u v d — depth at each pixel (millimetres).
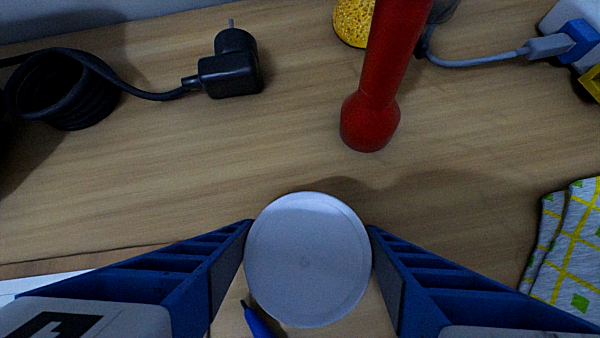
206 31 249
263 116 199
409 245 96
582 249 137
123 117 209
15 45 262
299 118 196
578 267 134
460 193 162
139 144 196
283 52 229
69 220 173
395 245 96
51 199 181
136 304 53
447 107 191
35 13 248
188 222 166
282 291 97
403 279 70
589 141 171
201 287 68
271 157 183
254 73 186
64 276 153
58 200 180
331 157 179
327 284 97
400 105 195
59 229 171
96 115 204
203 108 207
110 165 190
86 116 198
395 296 74
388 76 121
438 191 163
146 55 240
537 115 182
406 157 175
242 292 146
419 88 200
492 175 165
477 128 181
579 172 162
